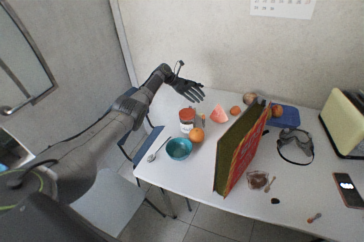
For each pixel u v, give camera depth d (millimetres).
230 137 463
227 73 1102
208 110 1025
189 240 1132
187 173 736
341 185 587
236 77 1093
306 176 652
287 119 909
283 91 1009
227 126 917
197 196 656
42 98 833
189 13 934
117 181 1047
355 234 475
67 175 264
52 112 912
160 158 805
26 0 664
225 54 1021
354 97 744
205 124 943
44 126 879
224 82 1155
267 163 728
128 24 1137
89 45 1038
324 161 689
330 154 710
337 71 784
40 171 237
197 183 697
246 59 985
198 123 953
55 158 277
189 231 1182
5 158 1839
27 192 192
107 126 446
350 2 607
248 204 608
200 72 1181
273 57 905
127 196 968
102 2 1017
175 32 1052
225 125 924
